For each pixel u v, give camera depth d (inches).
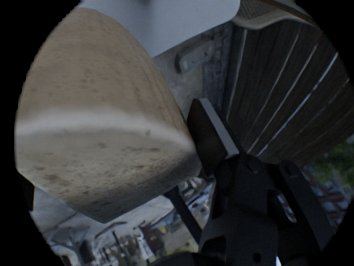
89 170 2.14
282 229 2.31
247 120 68.87
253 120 64.94
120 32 3.54
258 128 65.05
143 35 7.02
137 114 1.99
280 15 14.20
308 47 29.65
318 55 28.71
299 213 1.98
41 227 61.36
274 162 68.54
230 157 2.44
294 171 2.27
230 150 2.37
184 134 2.89
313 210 1.97
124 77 2.30
